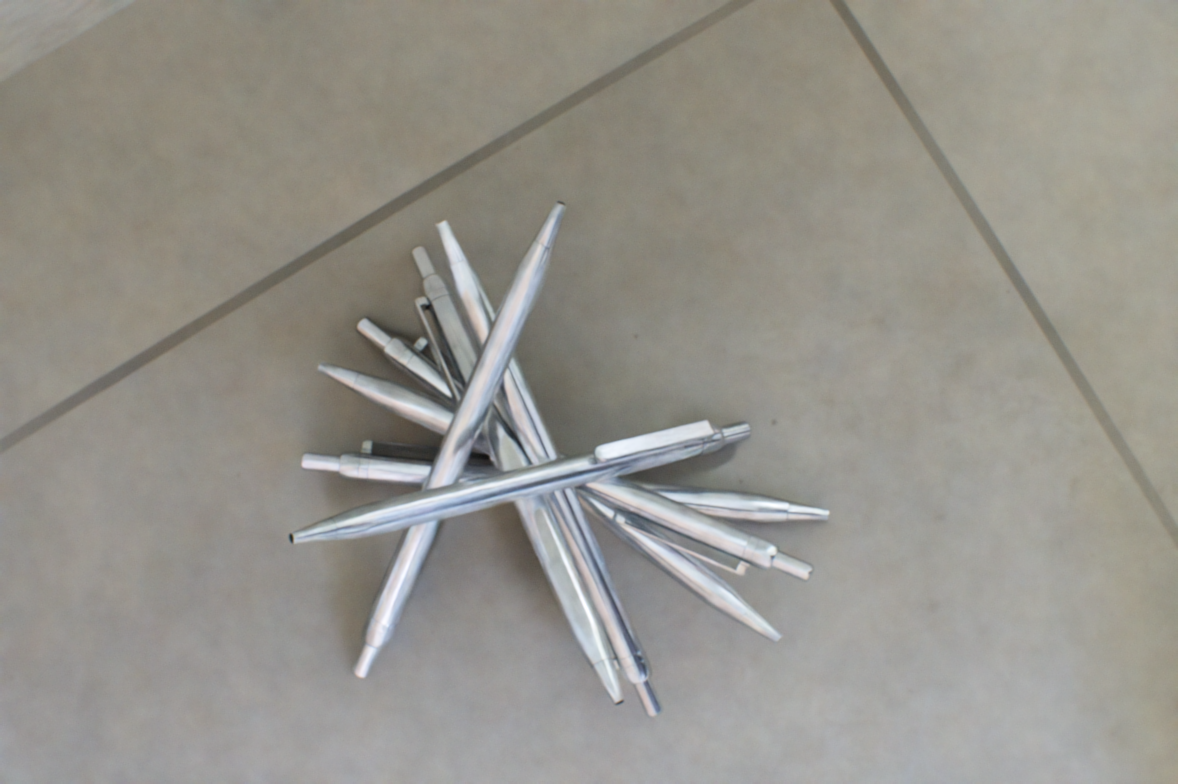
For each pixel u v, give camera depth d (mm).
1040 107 703
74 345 691
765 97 702
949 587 689
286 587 686
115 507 687
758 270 697
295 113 699
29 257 694
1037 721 685
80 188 696
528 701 684
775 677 685
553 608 686
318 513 688
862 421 693
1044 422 694
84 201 696
